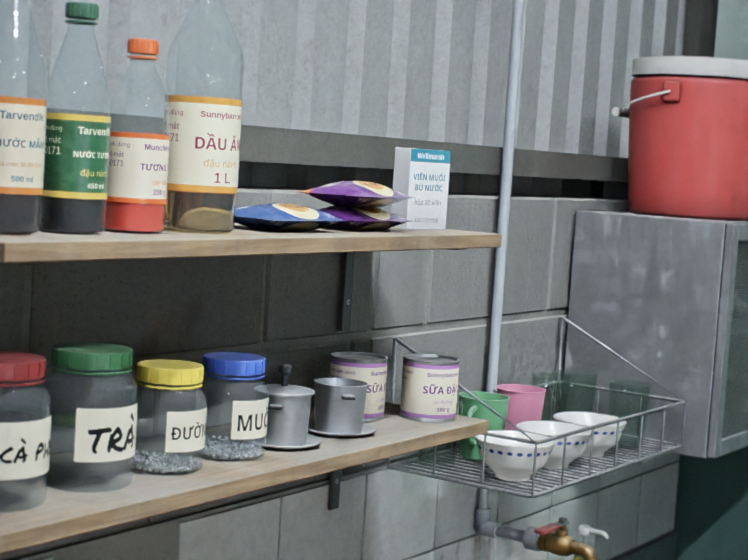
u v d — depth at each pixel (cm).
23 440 128.8
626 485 285.8
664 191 251.8
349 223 171.0
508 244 237.2
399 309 211.4
